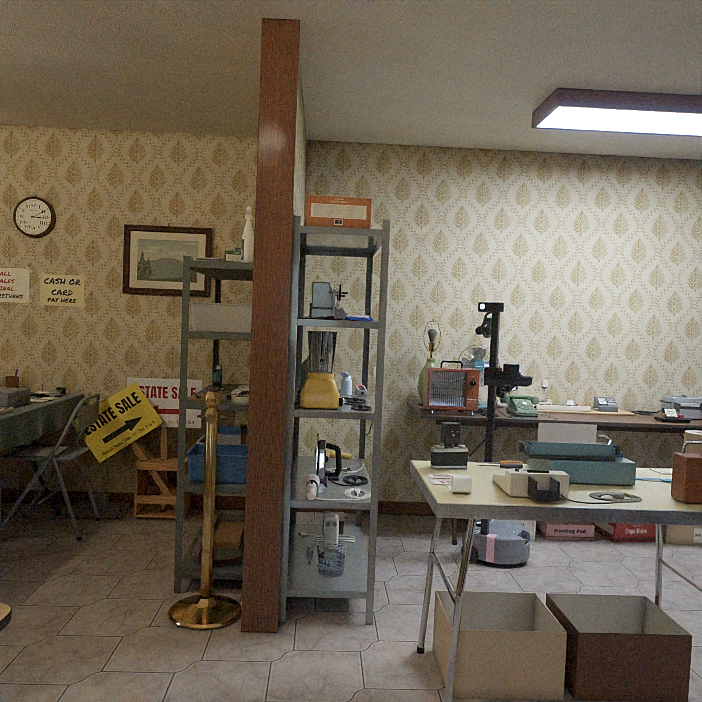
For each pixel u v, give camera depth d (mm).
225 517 3839
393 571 3375
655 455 4422
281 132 2564
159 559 3408
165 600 2923
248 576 2645
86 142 4196
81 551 3475
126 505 4234
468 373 3771
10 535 3675
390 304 4312
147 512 4117
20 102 3716
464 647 2242
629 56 2761
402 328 4322
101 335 4258
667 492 2209
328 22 2561
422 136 4062
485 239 4312
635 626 2597
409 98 3387
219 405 2969
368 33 2644
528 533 3620
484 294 4330
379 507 4364
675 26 2476
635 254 4350
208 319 2999
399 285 4308
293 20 2544
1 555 3373
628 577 3425
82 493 4293
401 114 3651
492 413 3489
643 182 4329
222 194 4240
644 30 2519
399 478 4371
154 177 4221
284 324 2601
